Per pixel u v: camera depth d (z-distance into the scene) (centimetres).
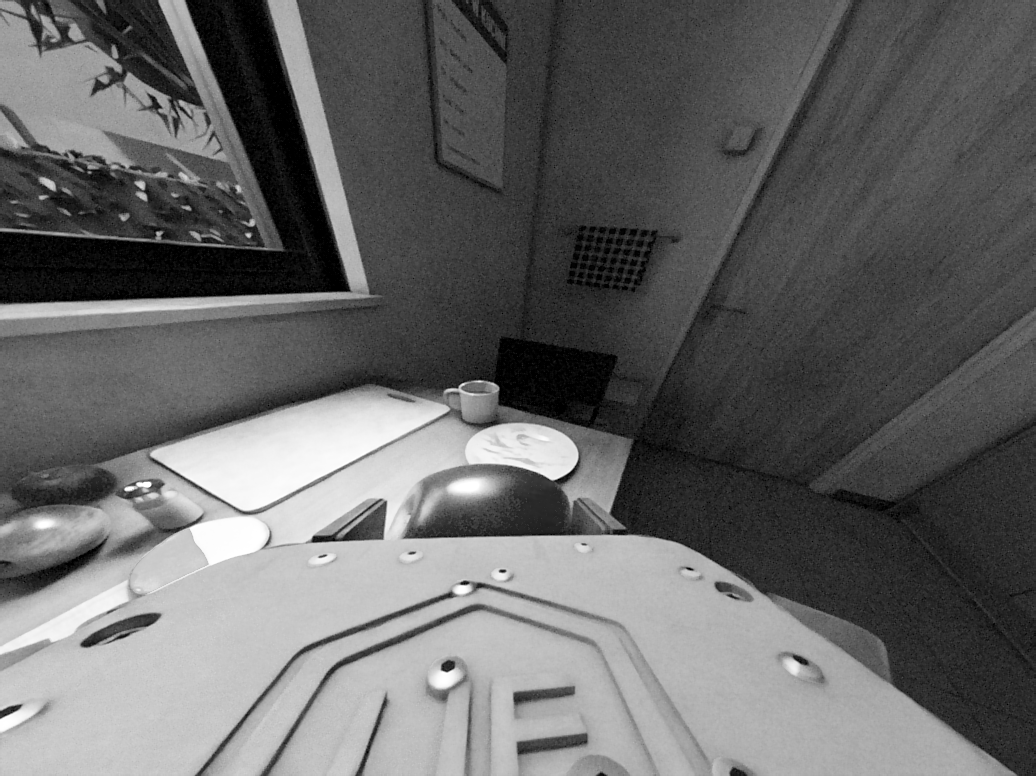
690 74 86.2
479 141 81.2
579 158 106.8
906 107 79.2
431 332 95.8
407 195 70.1
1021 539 93.4
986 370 99.5
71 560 29.6
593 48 90.2
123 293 45.8
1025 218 82.4
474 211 91.6
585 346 149.5
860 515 137.1
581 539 6.3
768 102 83.9
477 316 115.2
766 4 75.1
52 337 36.4
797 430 139.9
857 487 139.7
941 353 105.2
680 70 86.5
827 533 124.9
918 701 75.1
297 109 52.2
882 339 109.0
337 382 73.0
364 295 69.8
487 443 53.8
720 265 111.8
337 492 40.9
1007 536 96.6
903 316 103.3
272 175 53.7
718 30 80.0
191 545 30.9
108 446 43.9
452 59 65.7
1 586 27.0
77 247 39.6
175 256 47.4
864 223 94.1
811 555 113.7
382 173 63.2
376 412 60.0
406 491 42.2
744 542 116.5
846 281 103.5
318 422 54.7
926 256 93.3
